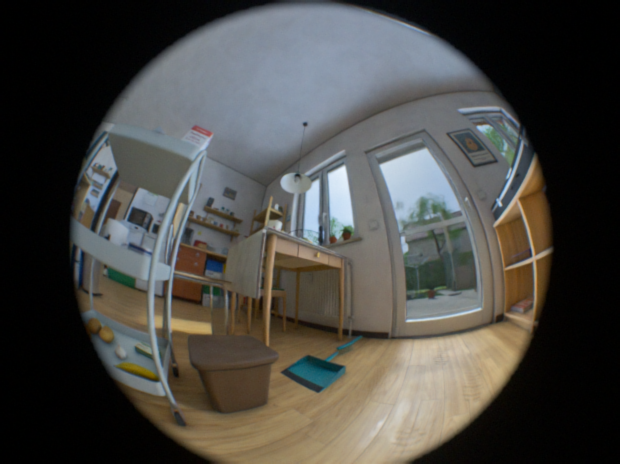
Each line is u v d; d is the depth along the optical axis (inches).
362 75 36.95
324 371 20.06
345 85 46.09
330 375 18.48
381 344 31.11
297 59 29.92
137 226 36.35
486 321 13.00
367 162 59.65
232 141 84.07
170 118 40.23
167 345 8.35
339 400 11.02
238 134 78.98
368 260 48.68
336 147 79.70
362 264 49.90
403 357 20.25
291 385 15.09
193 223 81.86
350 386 14.38
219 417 4.09
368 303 43.81
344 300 46.87
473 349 8.61
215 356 8.74
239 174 119.01
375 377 15.70
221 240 98.08
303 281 63.09
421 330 29.27
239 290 27.36
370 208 53.41
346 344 30.31
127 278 26.75
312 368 21.39
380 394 10.56
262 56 24.56
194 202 83.63
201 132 11.15
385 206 50.56
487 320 12.81
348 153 70.48
